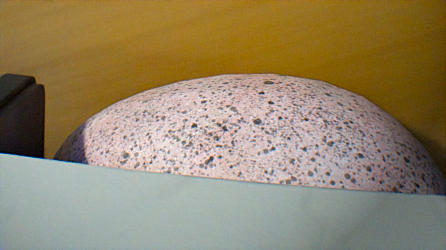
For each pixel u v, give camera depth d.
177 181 0.052
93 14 0.142
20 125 0.110
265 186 0.052
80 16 0.143
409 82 0.135
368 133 0.102
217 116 0.106
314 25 0.134
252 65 0.140
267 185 0.052
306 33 0.135
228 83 0.115
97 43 0.144
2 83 0.115
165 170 0.102
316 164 0.097
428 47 0.131
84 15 0.142
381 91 0.137
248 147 0.100
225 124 0.104
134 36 0.142
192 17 0.138
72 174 0.052
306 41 0.136
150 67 0.144
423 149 0.109
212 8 0.136
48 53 0.148
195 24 0.139
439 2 0.127
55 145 0.158
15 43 0.148
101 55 0.145
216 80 0.118
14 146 0.108
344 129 0.102
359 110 0.108
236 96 0.110
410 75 0.135
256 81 0.115
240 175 0.097
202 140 0.103
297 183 0.095
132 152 0.107
